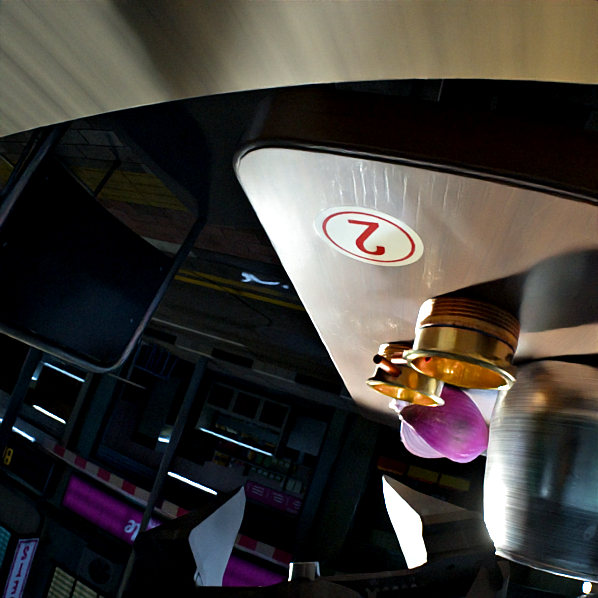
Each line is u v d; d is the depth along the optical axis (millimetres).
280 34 96
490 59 83
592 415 187
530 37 74
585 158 108
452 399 325
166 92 129
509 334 183
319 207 161
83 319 758
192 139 640
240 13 93
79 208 682
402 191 134
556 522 183
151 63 117
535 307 174
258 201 171
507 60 81
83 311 754
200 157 682
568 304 161
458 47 83
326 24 89
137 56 116
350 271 206
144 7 97
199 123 596
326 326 307
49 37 115
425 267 177
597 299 149
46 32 113
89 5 100
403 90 990
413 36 85
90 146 1739
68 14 104
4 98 156
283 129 133
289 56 102
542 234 127
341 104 132
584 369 200
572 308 162
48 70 132
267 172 150
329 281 226
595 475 178
